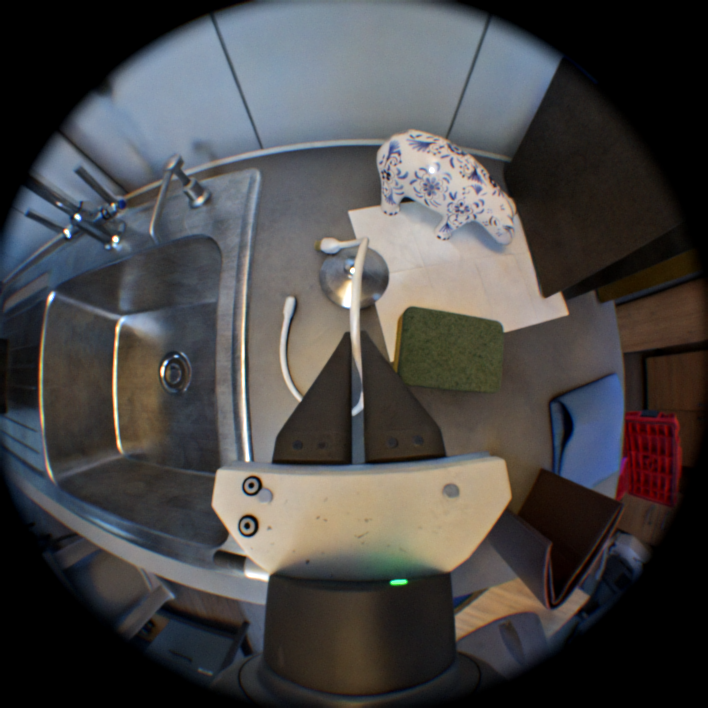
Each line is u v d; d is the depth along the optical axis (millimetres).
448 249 234
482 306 227
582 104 77
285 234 240
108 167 188
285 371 218
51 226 161
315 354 225
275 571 56
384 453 89
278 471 82
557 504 157
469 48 106
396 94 179
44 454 211
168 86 121
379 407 105
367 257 226
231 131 211
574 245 154
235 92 158
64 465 246
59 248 254
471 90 158
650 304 669
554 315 225
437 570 53
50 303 248
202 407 409
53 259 254
